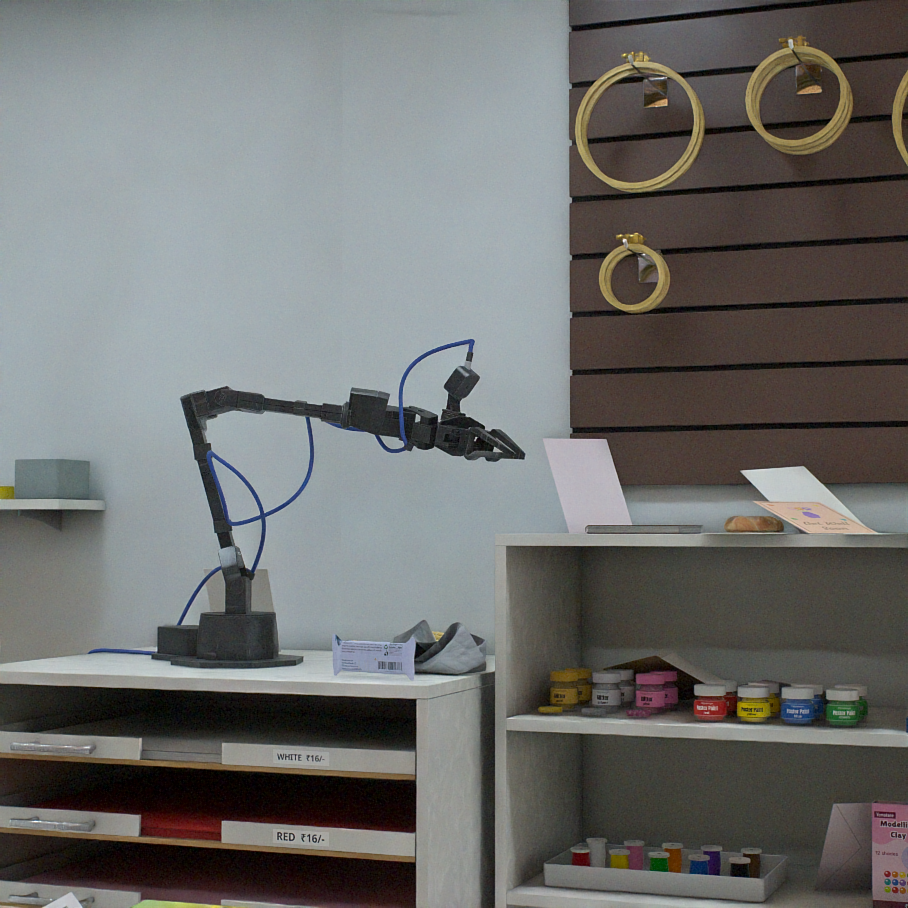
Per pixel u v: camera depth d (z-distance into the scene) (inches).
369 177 128.33
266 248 131.08
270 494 130.13
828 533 104.55
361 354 127.98
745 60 118.09
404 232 127.17
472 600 124.16
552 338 122.86
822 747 114.73
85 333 136.35
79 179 137.12
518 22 124.72
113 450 135.03
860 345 114.62
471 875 105.28
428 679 103.23
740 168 117.91
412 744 109.13
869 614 114.02
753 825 116.12
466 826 104.64
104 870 116.85
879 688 113.60
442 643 107.66
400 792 120.21
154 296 134.31
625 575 119.89
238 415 131.34
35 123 138.77
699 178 118.88
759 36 117.82
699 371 118.98
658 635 118.91
